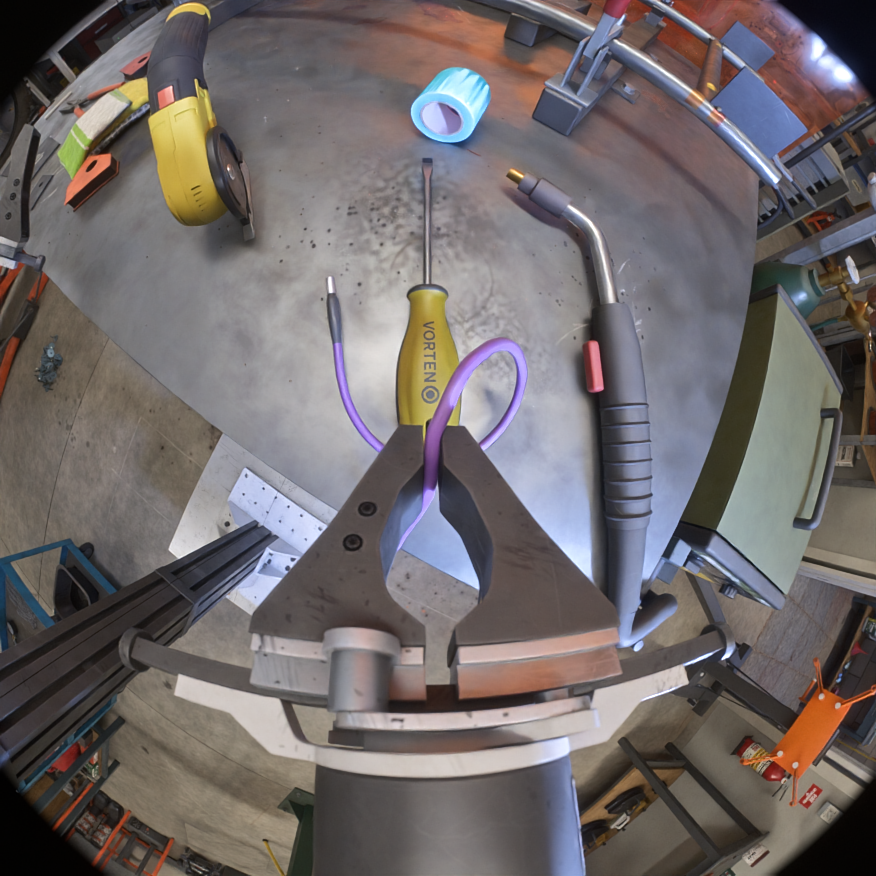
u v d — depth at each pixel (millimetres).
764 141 147
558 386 229
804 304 426
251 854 950
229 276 207
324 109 215
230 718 1014
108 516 984
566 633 71
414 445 119
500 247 227
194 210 156
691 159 256
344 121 217
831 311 1448
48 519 931
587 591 79
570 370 230
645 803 938
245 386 208
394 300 219
